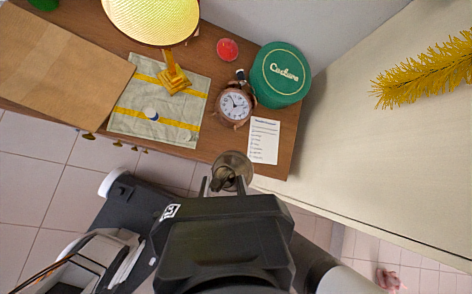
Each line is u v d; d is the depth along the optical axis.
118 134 0.422
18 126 1.017
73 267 0.471
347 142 0.412
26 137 1.023
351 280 0.576
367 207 0.325
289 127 0.561
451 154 0.235
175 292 0.092
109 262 0.526
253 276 0.086
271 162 0.531
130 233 0.861
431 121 0.266
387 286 1.559
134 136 0.432
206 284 0.084
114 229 0.735
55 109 0.379
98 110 0.408
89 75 0.411
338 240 1.574
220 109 0.441
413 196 0.263
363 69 0.425
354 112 0.416
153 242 0.127
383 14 0.389
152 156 1.204
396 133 0.311
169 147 0.452
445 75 0.213
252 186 0.975
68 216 1.044
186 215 0.124
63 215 1.037
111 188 0.940
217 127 0.494
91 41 0.424
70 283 0.470
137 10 0.203
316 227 1.522
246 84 0.532
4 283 0.939
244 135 0.515
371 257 1.663
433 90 0.252
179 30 0.239
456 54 0.202
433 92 0.258
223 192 1.321
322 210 0.429
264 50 0.480
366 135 0.368
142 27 0.220
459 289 1.977
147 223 1.010
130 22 0.216
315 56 0.554
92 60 0.415
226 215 0.126
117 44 0.440
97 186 1.098
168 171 1.224
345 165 0.399
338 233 1.581
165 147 0.450
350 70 0.469
